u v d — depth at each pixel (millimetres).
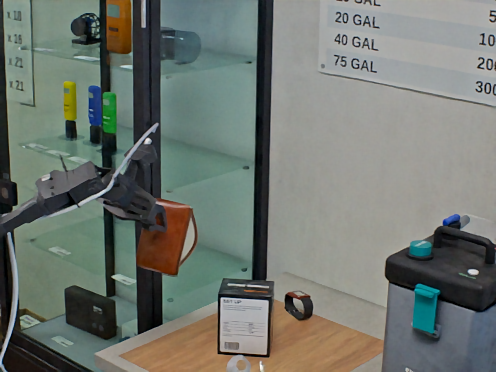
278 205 2420
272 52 2323
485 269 1662
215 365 1969
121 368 1953
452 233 1722
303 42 2252
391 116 2130
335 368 1965
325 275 2365
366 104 2169
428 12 1999
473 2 1921
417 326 1680
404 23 2046
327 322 2170
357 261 2287
